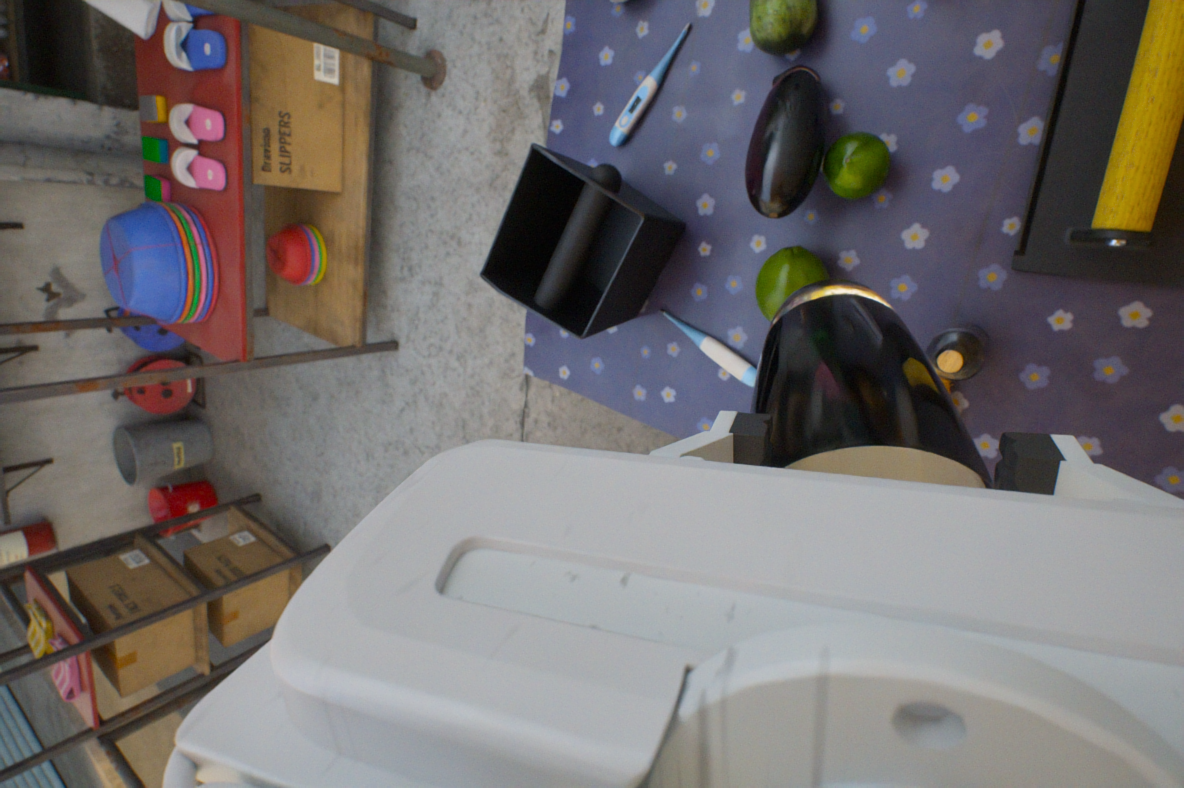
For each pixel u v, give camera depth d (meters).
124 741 4.990
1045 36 0.438
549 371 0.754
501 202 1.758
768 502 0.112
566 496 0.120
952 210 0.488
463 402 1.986
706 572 0.096
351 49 1.591
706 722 0.070
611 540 0.105
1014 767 0.058
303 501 2.678
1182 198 0.405
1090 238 0.396
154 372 1.536
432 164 1.891
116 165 2.436
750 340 0.602
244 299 1.660
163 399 2.927
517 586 0.100
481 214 1.809
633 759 0.068
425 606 0.093
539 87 1.619
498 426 1.913
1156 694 0.072
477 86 1.739
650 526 0.108
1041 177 0.443
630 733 0.070
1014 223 0.466
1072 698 0.057
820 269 0.513
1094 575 0.088
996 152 0.465
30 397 1.345
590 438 1.715
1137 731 0.057
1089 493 0.128
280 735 0.089
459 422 2.013
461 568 0.105
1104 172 0.425
